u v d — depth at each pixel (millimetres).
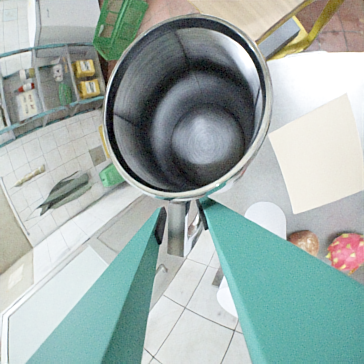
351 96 129
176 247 65
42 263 900
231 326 356
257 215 313
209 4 196
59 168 1471
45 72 1164
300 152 242
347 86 128
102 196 1953
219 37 52
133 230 1044
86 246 1001
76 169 1652
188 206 67
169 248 66
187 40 63
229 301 226
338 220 222
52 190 1388
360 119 130
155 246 60
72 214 1611
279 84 217
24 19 712
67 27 880
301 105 207
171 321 431
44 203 1272
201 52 71
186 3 738
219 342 325
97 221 1313
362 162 150
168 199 56
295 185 275
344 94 137
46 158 1334
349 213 198
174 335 383
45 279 732
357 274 198
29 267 875
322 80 158
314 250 248
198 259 650
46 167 1340
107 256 843
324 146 202
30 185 1189
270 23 158
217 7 192
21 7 603
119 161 65
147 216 1161
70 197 1493
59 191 1399
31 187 1199
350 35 255
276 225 273
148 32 54
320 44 419
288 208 306
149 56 69
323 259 274
